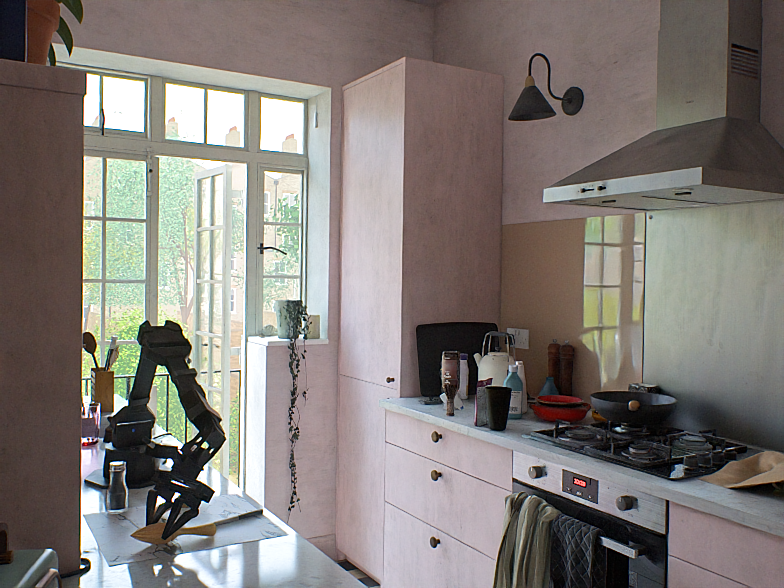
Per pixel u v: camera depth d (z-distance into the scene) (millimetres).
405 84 3122
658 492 1855
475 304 3336
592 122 2922
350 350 3542
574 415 2613
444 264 3245
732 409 2386
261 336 3633
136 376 1768
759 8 2300
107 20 3079
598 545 2016
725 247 2410
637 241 2719
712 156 1982
